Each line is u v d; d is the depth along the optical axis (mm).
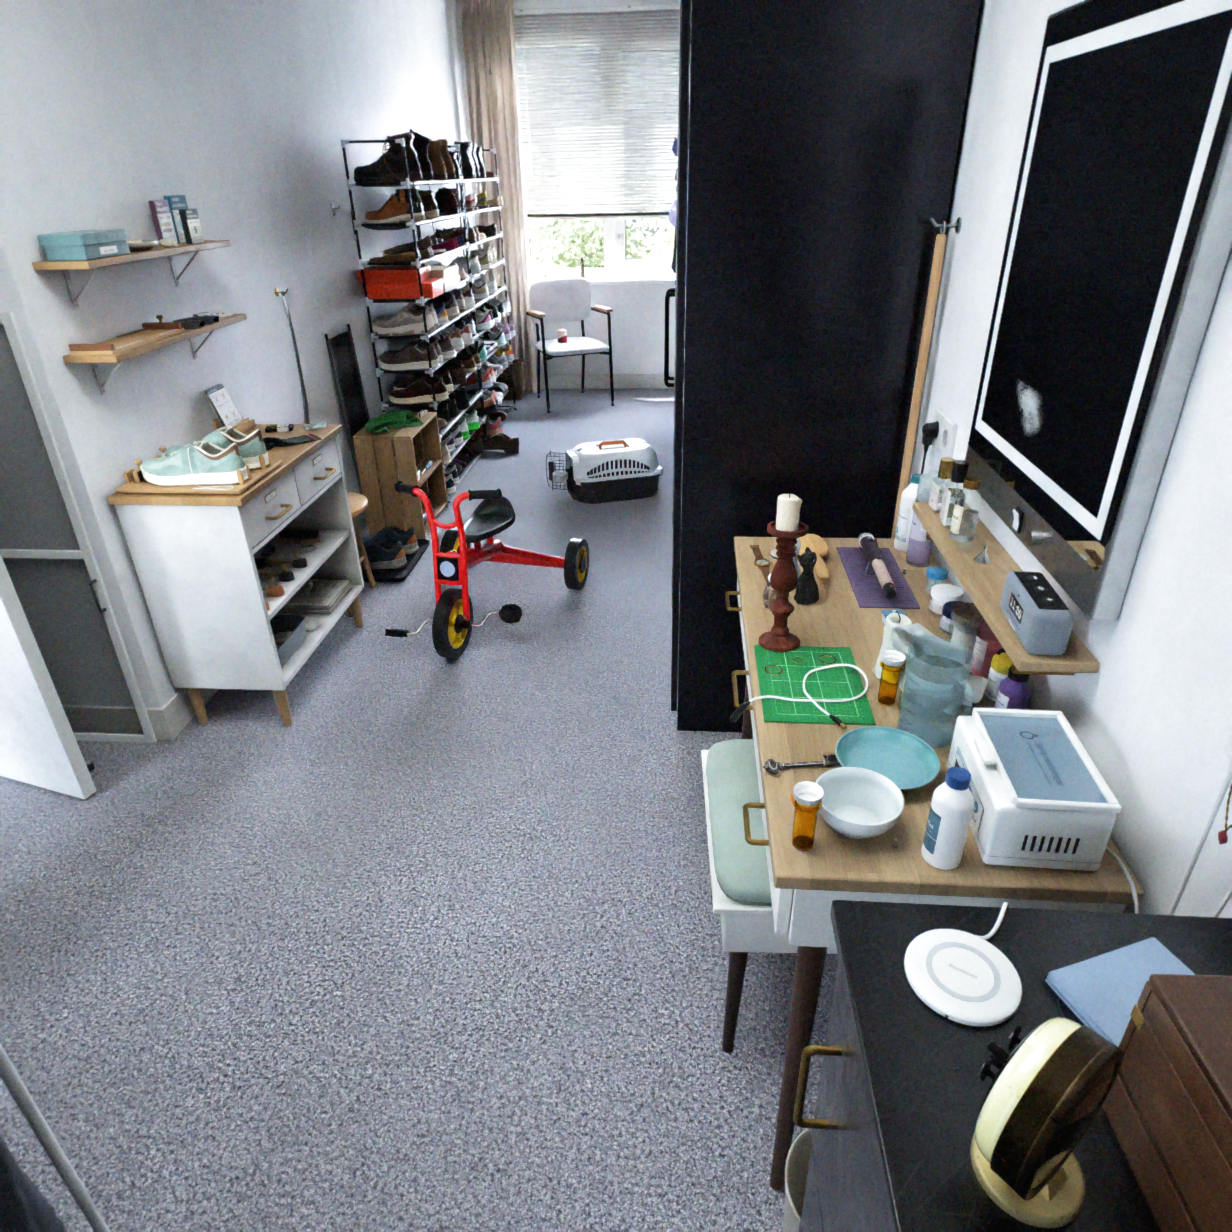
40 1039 1679
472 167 4653
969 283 1727
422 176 3928
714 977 1779
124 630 2397
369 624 3209
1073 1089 494
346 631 3162
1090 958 725
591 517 4160
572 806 2267
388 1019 1704
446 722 2625
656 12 5410
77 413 2151
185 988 1779
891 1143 590
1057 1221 539
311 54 3433
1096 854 1014
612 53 5534
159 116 2459
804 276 1922
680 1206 1387
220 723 2643
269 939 1889
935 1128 599
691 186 1852
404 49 4543
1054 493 1226
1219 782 899
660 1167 1442
